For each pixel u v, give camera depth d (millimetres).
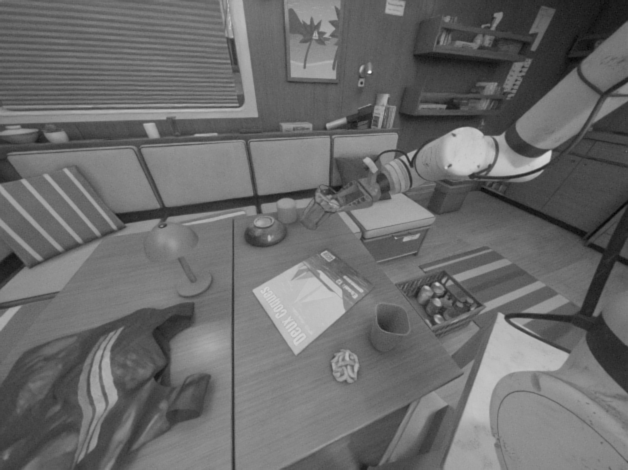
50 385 358
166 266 603
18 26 924
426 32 1393
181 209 1452
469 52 1466
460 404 361
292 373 389
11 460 280
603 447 128
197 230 752
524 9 1608
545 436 162
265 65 1285
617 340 134
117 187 1163
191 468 288
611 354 136
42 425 315
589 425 136
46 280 864
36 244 909
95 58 1065
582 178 1879
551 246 1855
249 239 687
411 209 1445
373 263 636
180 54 1158
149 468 286
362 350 426
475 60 1701
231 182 1362
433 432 628
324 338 444
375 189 548
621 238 145
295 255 657
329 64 1382
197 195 1328
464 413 329
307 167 1487
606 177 1746
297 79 1372
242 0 1089
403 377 388
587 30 1917
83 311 479
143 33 1070
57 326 447
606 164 1733
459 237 1932
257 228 692
